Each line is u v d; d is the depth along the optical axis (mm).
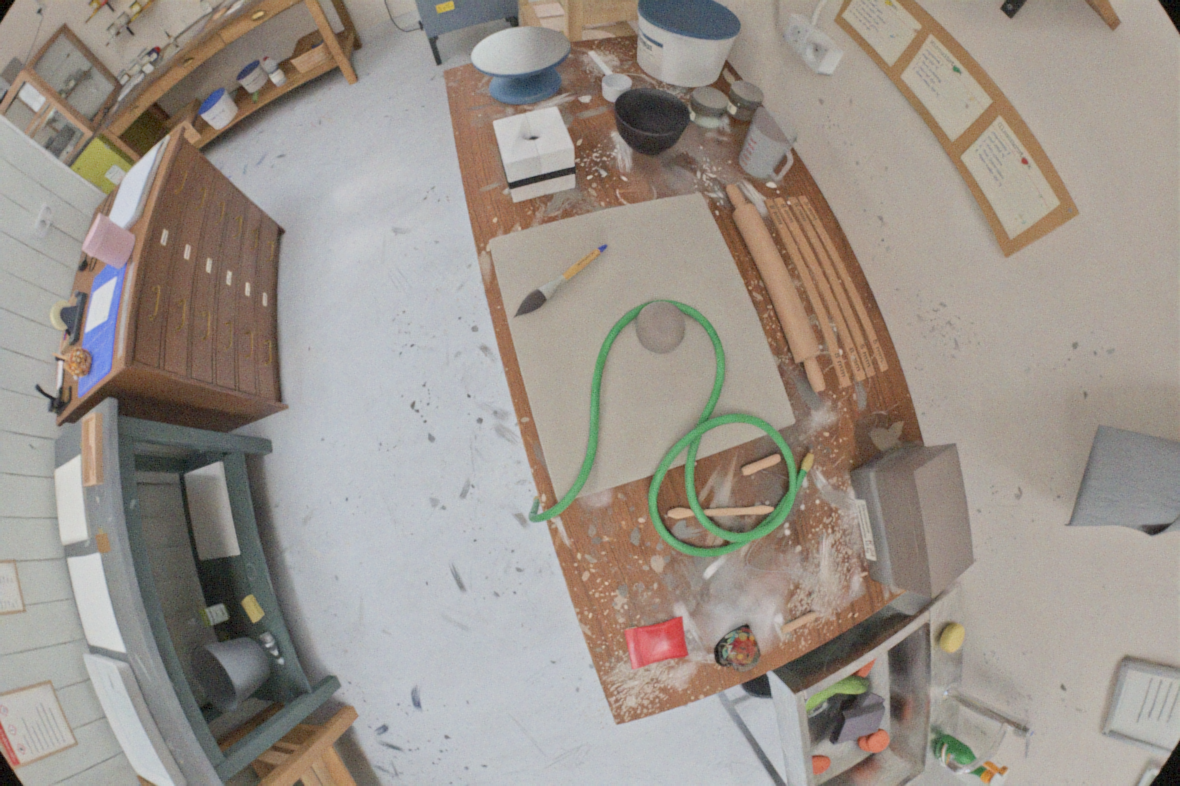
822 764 561
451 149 1666
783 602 571
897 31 337
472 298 1514
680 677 547
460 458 1399
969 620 489
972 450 499
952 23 244
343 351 1470
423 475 1384
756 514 601
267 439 1364
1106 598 179
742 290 641
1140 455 139
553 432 594
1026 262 318
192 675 812
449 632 1272
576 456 588
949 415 549
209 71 1398
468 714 1200
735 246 691
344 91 1798
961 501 438
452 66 1810
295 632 1234
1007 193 304
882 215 588
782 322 638
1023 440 380
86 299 629
